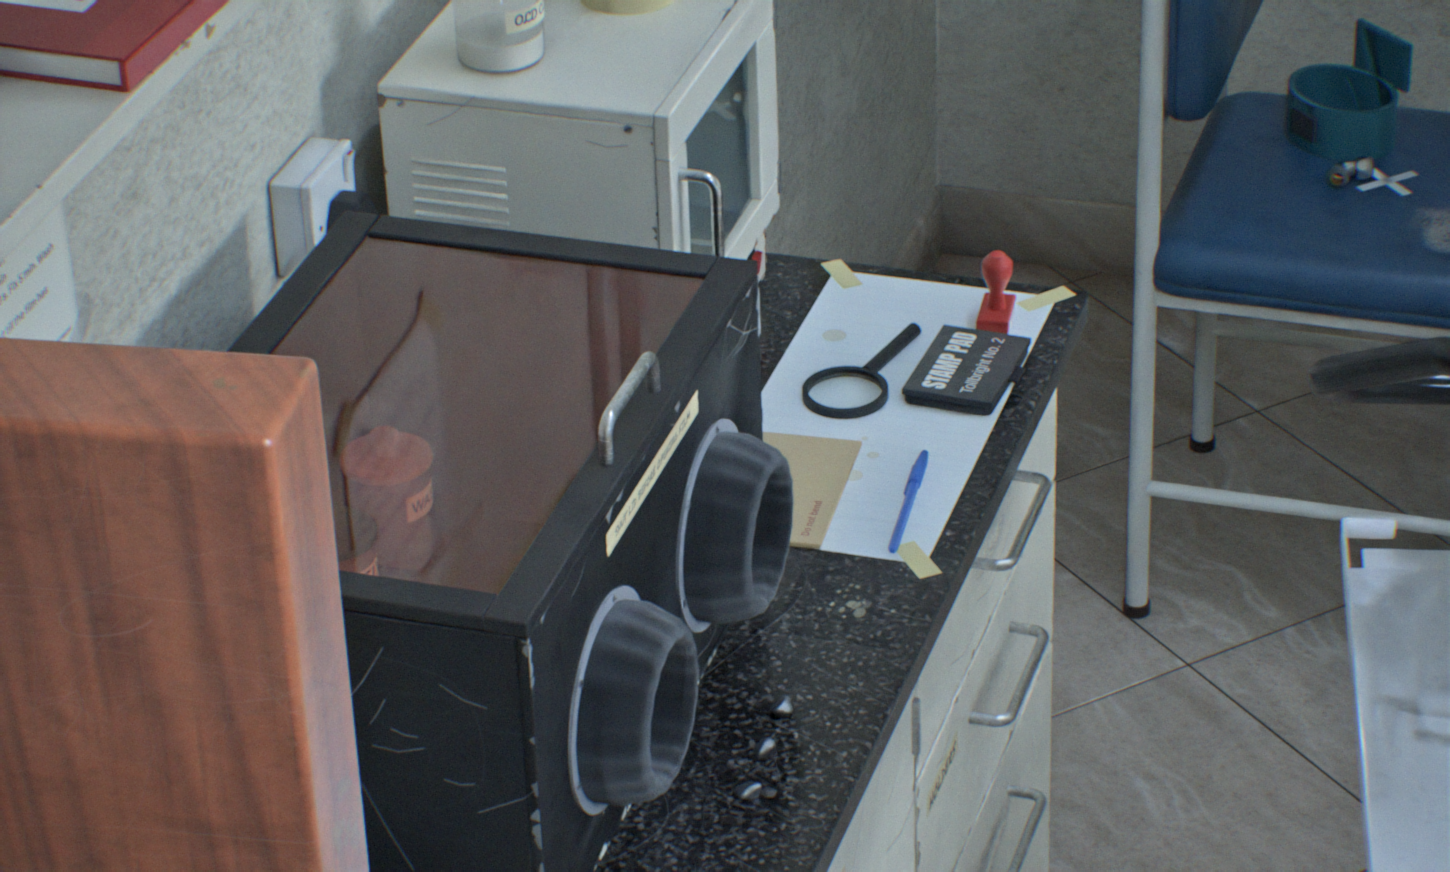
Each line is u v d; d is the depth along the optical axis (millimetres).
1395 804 2560
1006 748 3351
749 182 3221
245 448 853
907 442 3094
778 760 2725
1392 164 4264
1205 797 4088
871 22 4668
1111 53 4933
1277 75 4877
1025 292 3302
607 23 3090
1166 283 4140
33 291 2589
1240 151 4305
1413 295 4053
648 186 2980
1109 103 4971
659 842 2647
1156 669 4296
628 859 2632
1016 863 3283
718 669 2826
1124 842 4025
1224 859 3994
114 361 884
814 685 2804
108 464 863
